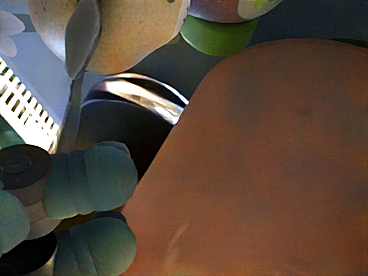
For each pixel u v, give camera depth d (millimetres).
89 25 167
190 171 215
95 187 118
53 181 117
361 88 225
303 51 240
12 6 318
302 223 191
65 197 118
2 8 321
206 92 255
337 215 194
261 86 234
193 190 207
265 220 191
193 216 198
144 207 216
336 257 186
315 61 235
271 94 228
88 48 161
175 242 193
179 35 299
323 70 231
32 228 120
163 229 200
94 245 124
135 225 211
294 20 274
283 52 244
